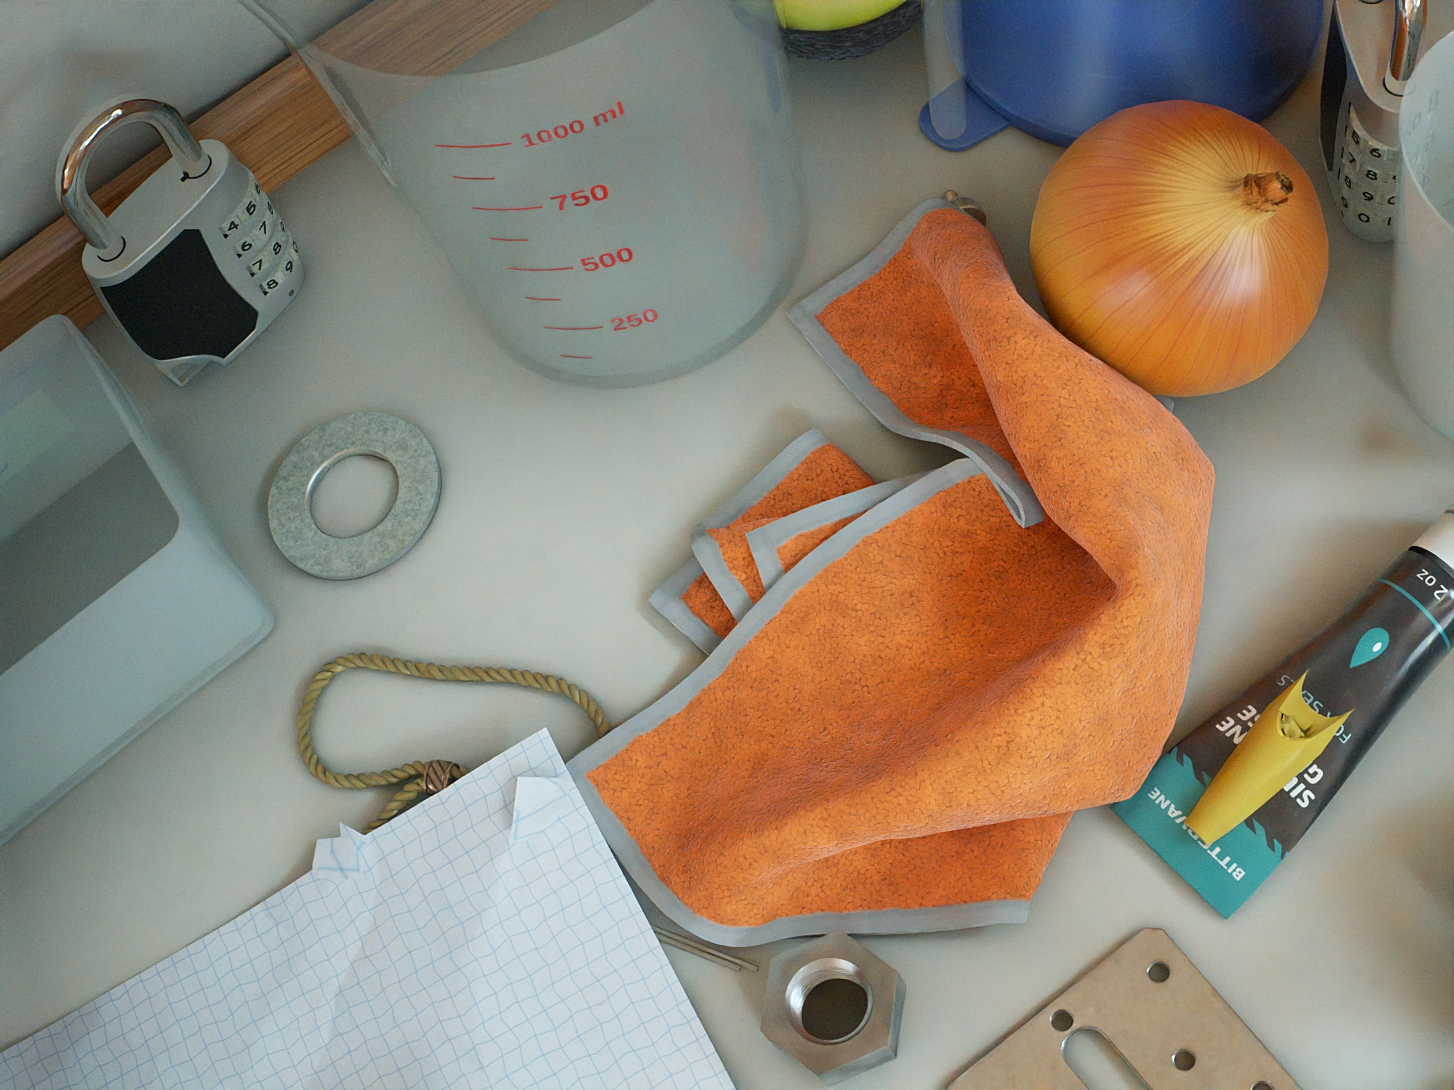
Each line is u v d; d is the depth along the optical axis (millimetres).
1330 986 444
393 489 496
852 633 460
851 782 434
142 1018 444
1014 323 456
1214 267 445
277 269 505
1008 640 458
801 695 460
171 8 471
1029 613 463
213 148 468
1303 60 533
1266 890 453
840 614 462
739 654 467
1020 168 529
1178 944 449
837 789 433
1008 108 528
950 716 440
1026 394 454
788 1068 439
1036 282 473
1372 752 465
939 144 530
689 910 442
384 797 465
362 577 486
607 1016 442
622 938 448
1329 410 499
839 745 450
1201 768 457
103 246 451
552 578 485
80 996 446
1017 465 471
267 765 468
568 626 480
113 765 469
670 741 465
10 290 488
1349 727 451
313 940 450
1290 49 529
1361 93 469
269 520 490
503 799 455
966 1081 434
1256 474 493
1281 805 452
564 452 499
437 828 454
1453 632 456
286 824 462
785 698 462
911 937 450
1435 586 453
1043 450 450
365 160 537
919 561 467
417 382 508
